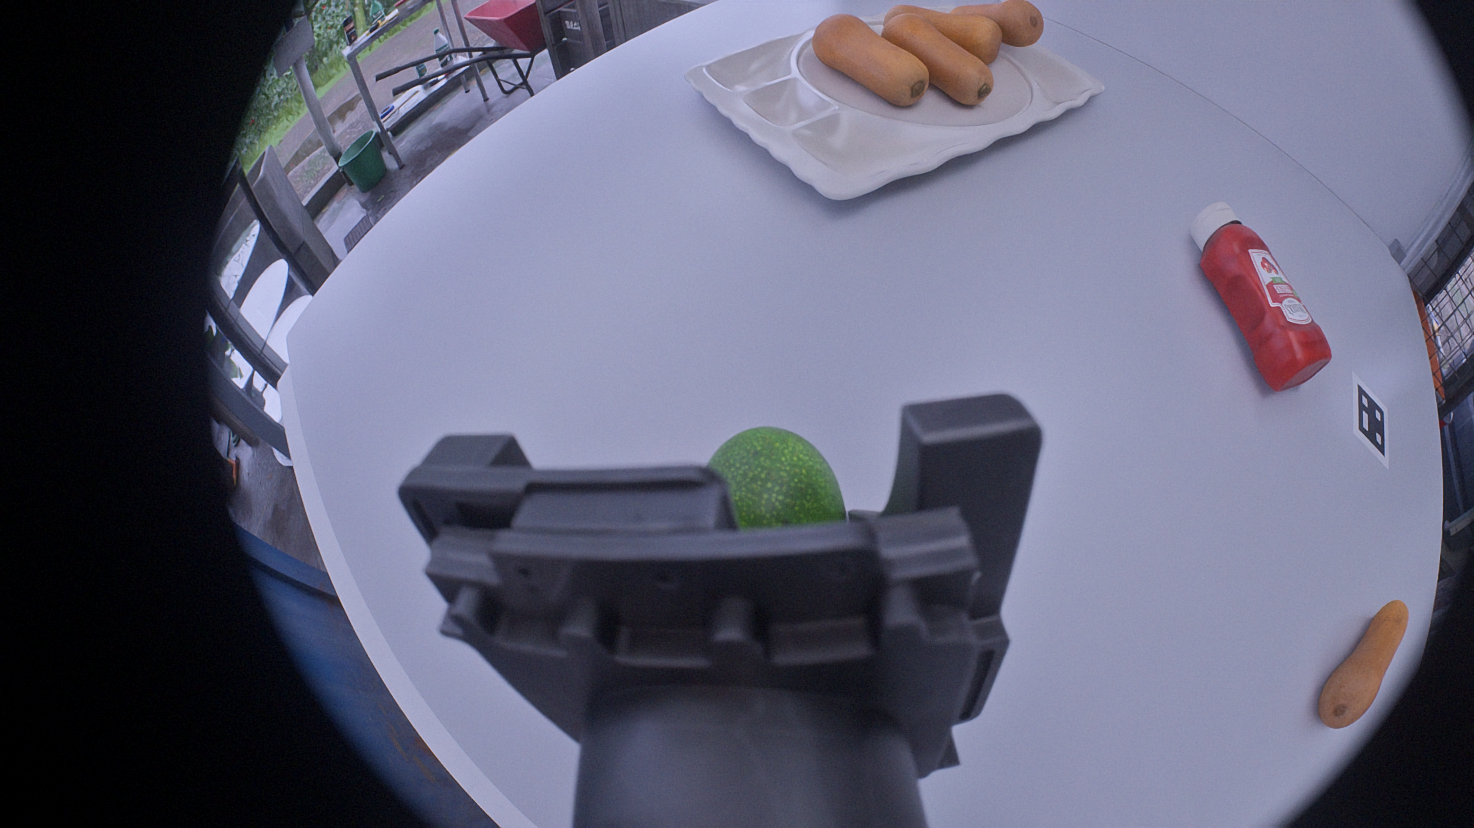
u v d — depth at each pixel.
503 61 2.261
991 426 0.070
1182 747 0.163
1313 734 0.139
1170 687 0.187
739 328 0.297
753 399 0.272
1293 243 0.409
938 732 0.069
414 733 0.476
